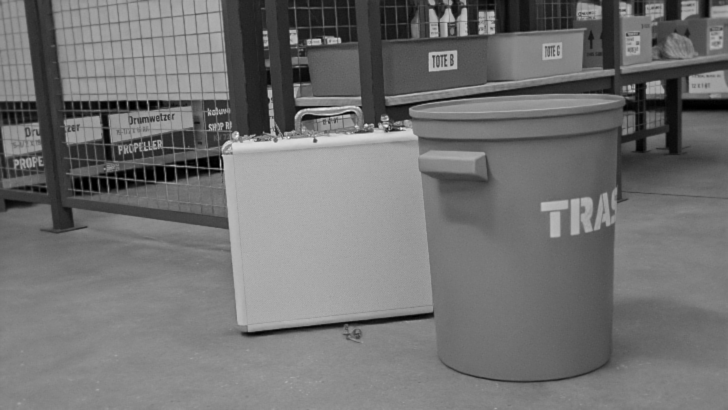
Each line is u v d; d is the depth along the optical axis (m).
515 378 1.466
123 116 3.892
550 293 1.434
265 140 1.748
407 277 1.811
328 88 2.307
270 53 2.287
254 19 2.310
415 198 1.789
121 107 4.398
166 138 4.054
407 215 1.791
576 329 1.459
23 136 3.572
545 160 1.390
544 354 1.453
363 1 2.054
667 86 4.081
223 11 2.330
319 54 2.303
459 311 1.494
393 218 1.788
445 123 1.425
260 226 1.749
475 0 3.717
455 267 1.481
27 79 3.072
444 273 1.507
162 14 2.574
